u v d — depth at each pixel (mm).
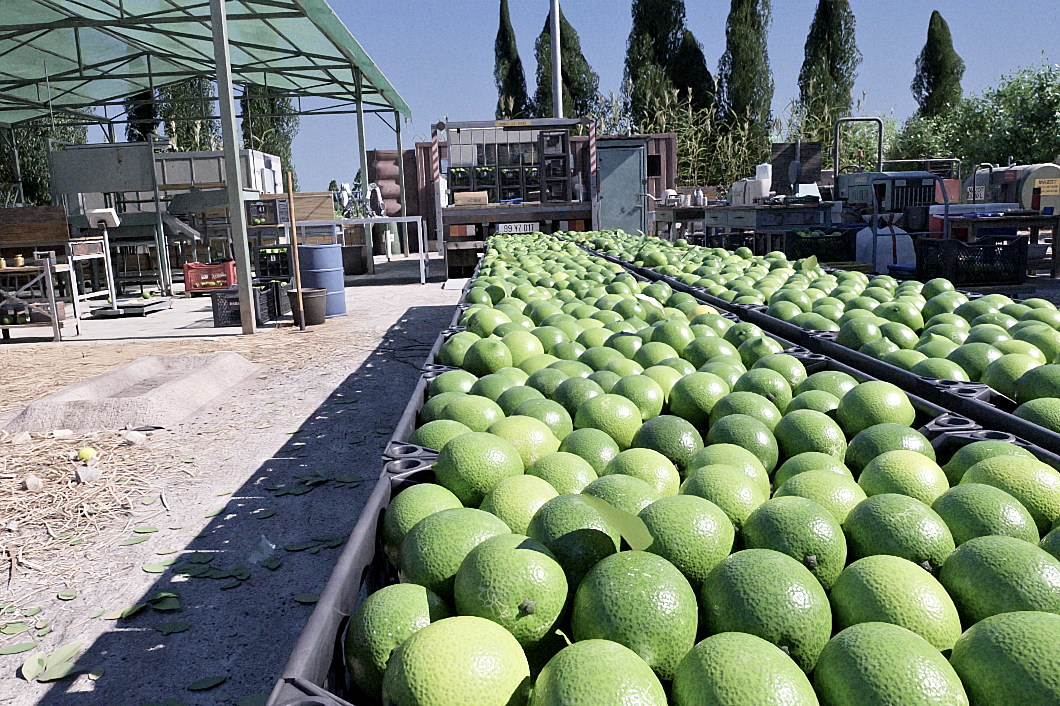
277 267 7122
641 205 16777
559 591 399
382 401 3362
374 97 14302
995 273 4715
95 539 1967
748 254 2832
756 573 390
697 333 1151
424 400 920
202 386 3585
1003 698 318
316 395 3531
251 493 2272
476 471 567
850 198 10673
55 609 1603
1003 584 380
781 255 2540
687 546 447
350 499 2191
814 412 696
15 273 7100
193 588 1682
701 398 800
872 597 383
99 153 8524
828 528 446
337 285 6332
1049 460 580
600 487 531
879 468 542
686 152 23662
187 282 8620
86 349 5153
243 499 2224
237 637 1480
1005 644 328
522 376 947
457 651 337
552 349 1119
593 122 8946
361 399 3417
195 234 8902
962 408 762
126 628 1518
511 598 385
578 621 392
